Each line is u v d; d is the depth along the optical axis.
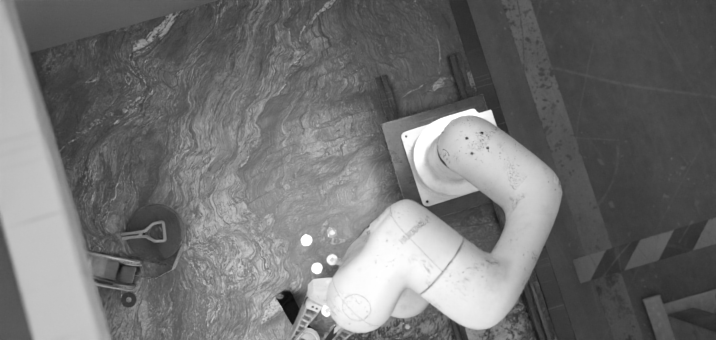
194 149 1.173
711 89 2.018
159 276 1.146
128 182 1.170
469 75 1.181
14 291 1.124
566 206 1.998
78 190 1.169
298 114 1.177
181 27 1.185
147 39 1.184
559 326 1.159
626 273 1.987
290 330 1.155
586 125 2.012
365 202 1.168
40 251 0.406
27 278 0.405
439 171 1.014
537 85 2.018
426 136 1.073
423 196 1.137
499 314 0.731
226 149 1.173
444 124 1.074
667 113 2.014
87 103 1.178
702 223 1.994
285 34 1.185
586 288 1.984
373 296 0.739
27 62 0.422
